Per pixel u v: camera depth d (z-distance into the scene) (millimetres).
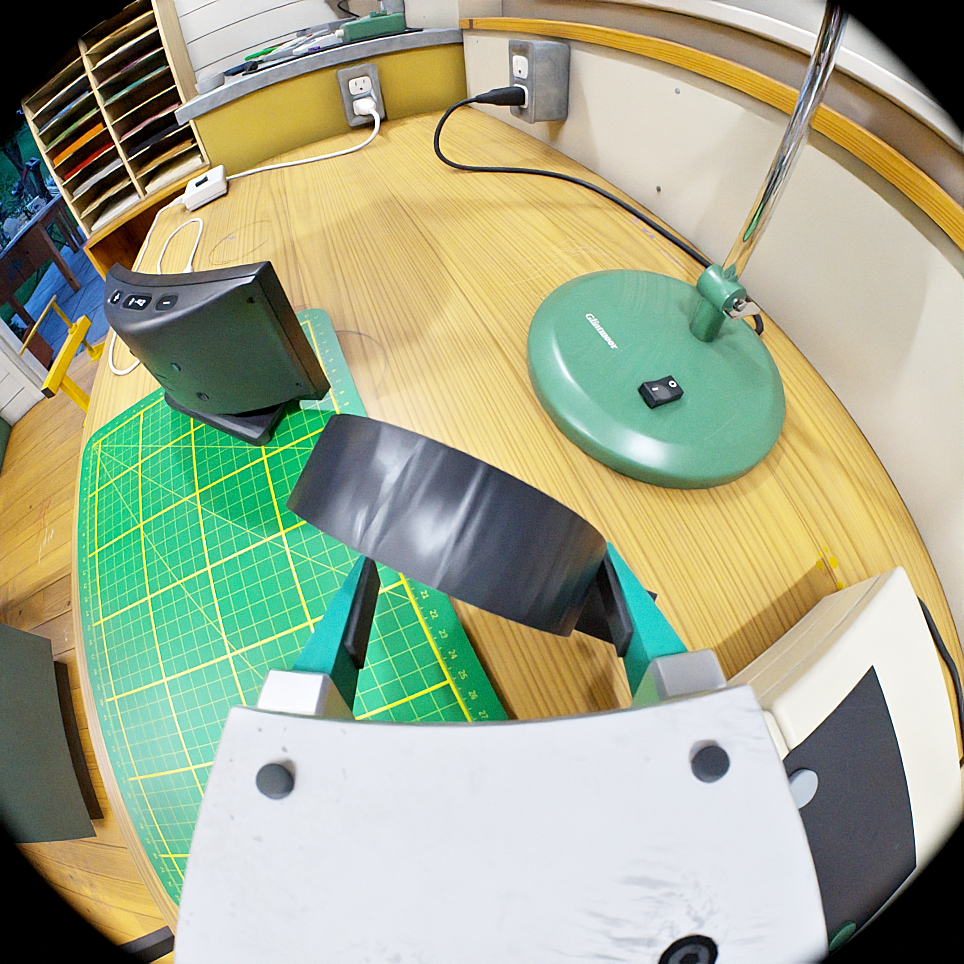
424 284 287
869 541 183
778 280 240
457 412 234
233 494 214
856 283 175
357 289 290
